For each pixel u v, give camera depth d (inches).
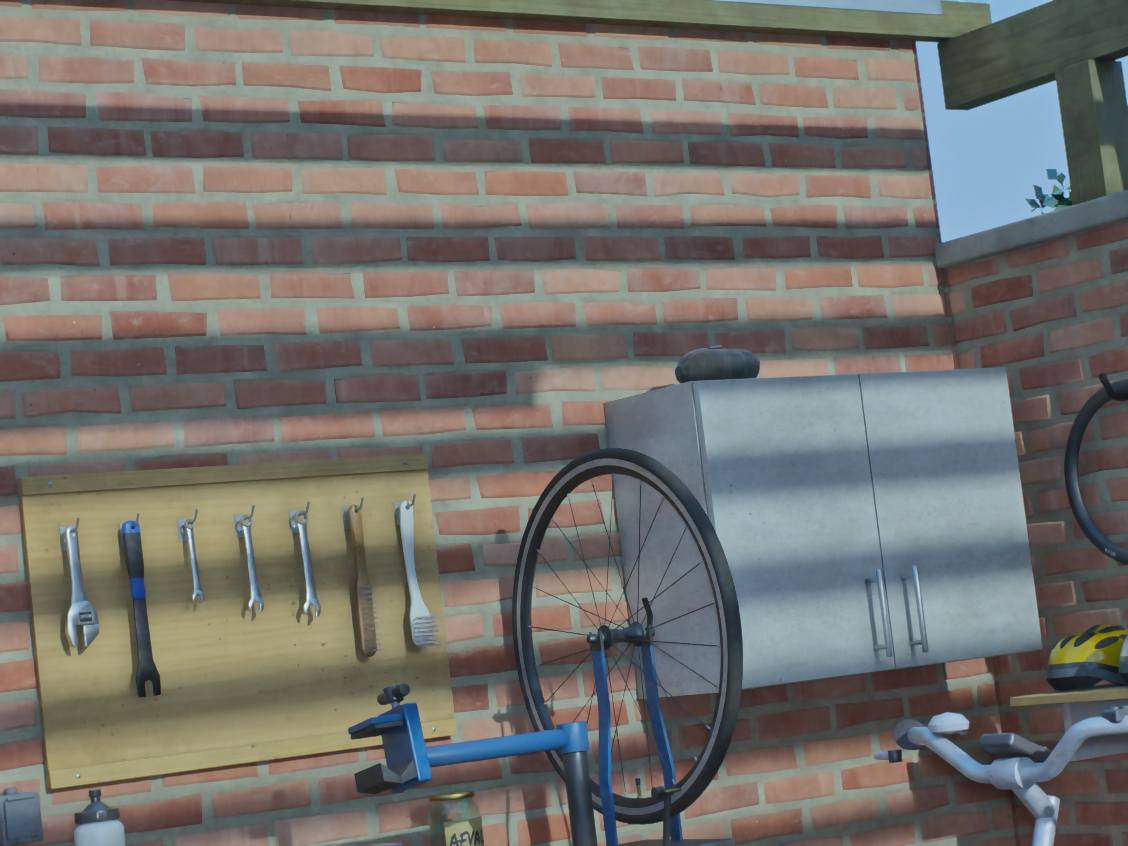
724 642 169.50
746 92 211.66
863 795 208.30
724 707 169.59
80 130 177.17
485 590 190.59
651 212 204.24
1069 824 212.00
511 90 198.20
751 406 191.79
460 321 192.66
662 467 174.70
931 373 202.53
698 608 190.25
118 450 175.53
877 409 198.81
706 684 189.85
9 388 171.78
